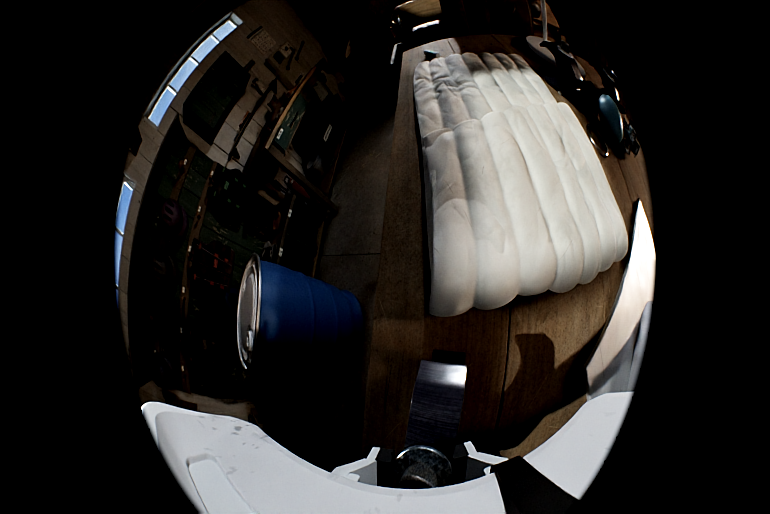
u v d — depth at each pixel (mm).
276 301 548
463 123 154
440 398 67
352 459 827
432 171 160
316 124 1776
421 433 63
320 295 805
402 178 206
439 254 124
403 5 320
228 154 831
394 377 149
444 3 223
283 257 1443
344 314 918
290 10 880
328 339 766
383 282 182
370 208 1322
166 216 274
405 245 180
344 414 969
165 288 290
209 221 726
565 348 69
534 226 94
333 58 1843
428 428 63
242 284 665
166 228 286
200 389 447
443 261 119
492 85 156
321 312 757
